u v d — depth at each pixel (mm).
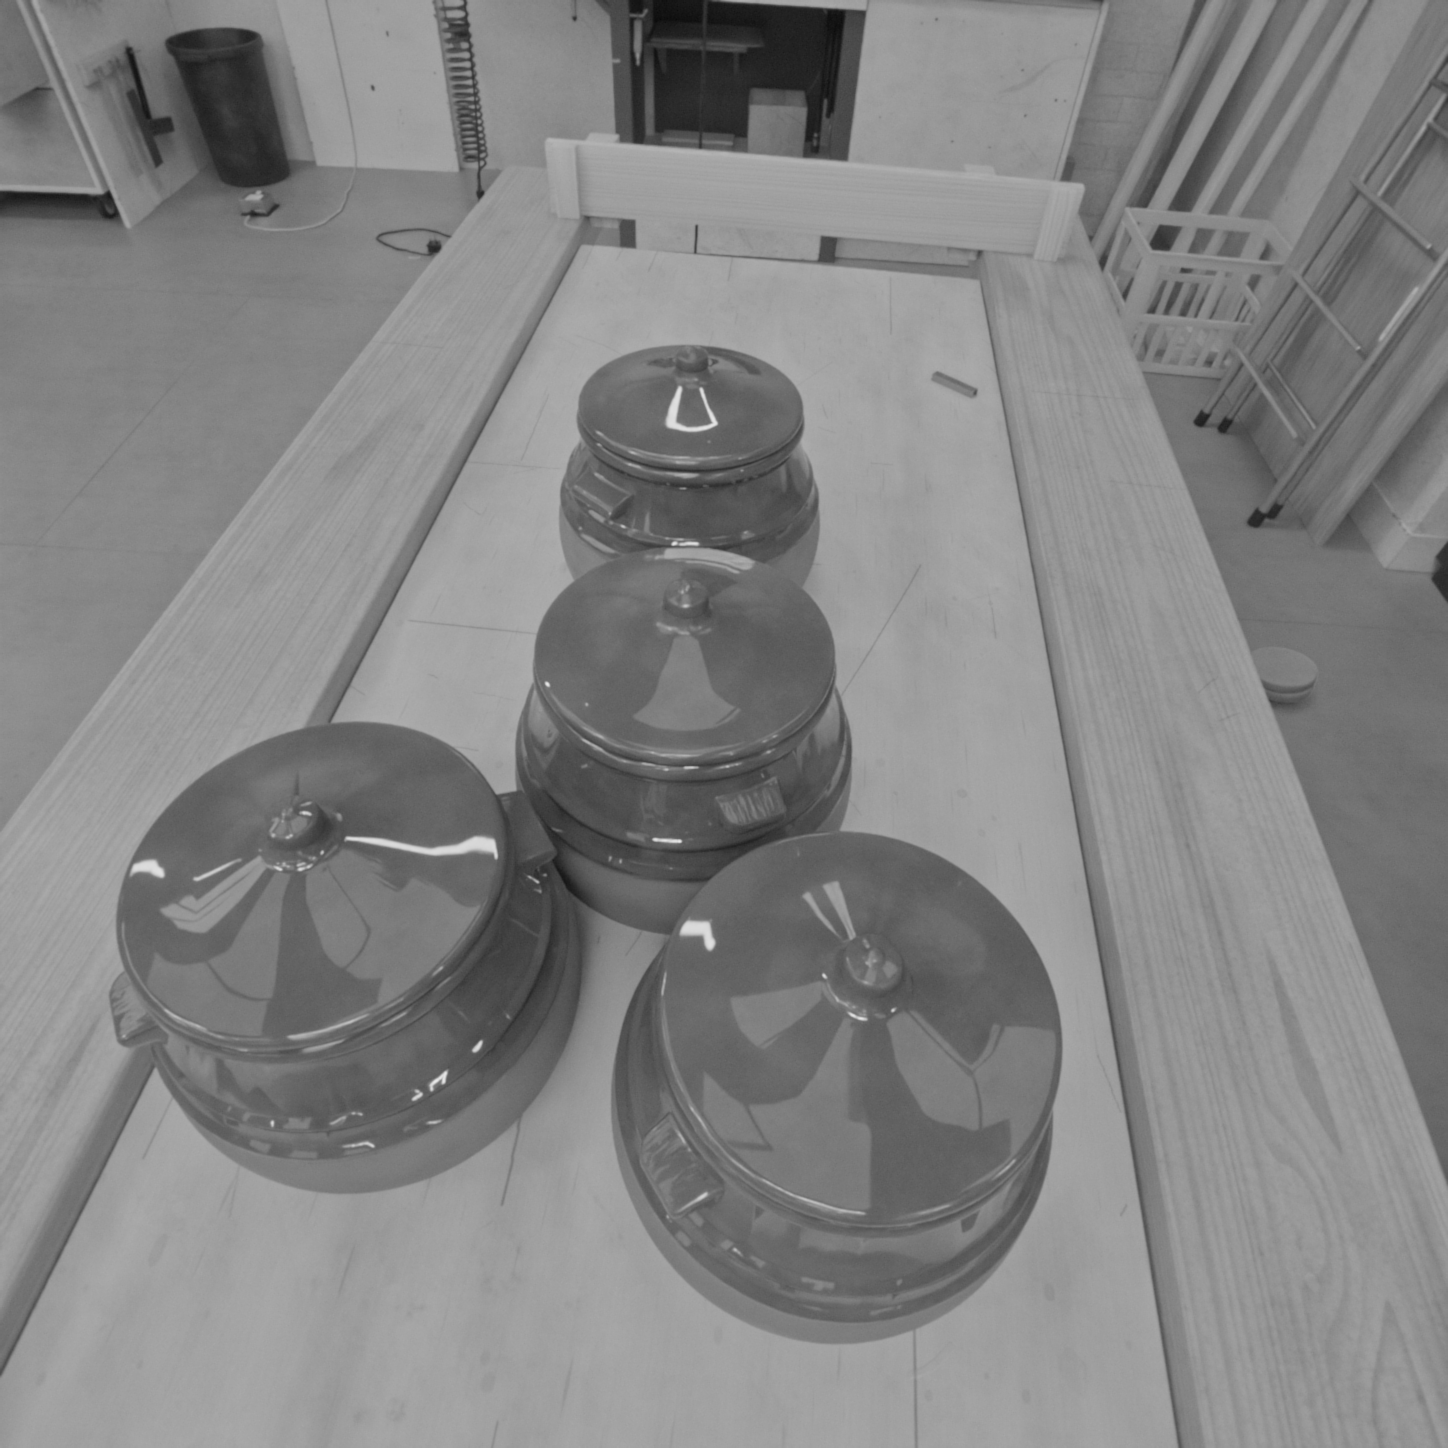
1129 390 1257
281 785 517
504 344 1267
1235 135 2553
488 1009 511
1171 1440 520
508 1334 542
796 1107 418
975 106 2677
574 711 577
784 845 518
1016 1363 543
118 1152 598
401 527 993
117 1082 601
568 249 1498
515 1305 552
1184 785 802
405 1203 587
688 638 594
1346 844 1572
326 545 968
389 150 3416
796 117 3099
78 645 1757
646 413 795
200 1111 501
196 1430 504
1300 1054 645
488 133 3404
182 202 3190
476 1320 546
